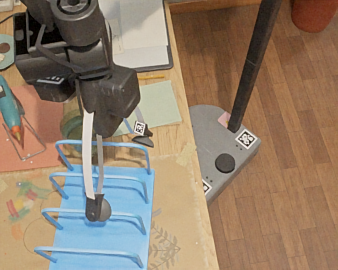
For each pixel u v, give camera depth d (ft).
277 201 4.969
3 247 2.348
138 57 2.919
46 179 2.535
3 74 2.902
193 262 2.298
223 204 4.960
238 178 5.110
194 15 6.337
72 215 2.369
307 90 5.688
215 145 4.745
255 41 3.318
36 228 2.396
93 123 1.612
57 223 2.237
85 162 1.670
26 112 2.745
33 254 2.329
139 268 2.232
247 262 4.648
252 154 4.837
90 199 1.786
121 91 1.459
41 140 2.552
